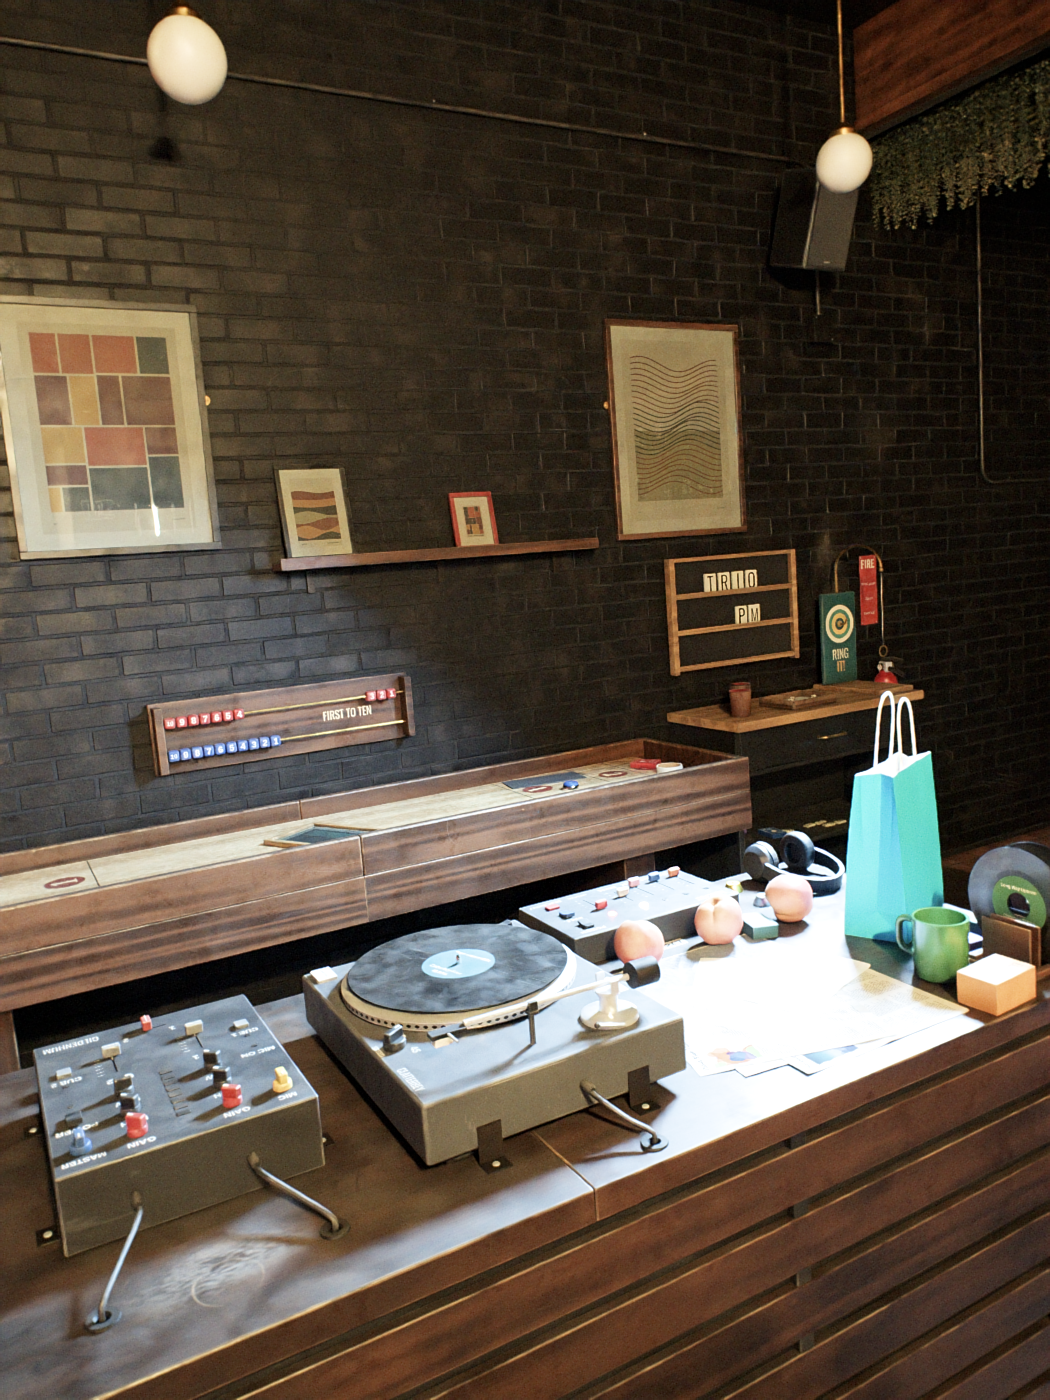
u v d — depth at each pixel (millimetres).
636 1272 1128
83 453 2948
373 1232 1027
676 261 3886
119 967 2522
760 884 1982
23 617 2918
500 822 3003
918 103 3977
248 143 3108
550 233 3624
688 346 3930
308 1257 996
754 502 4162
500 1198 1066
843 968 1560
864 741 4016
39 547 2913
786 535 4258
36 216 2853
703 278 3954
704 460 4010
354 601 3385
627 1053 1213
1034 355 4916
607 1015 1249
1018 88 3763
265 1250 1012
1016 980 1396
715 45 3892
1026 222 4811
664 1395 1162
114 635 3037
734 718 3773
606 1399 1122
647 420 3867
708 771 3361
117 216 2951
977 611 4865
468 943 1477
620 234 3762
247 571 3211
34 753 2960
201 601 3151
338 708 3370
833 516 4374
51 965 2447
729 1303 1199
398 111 3324
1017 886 1510
